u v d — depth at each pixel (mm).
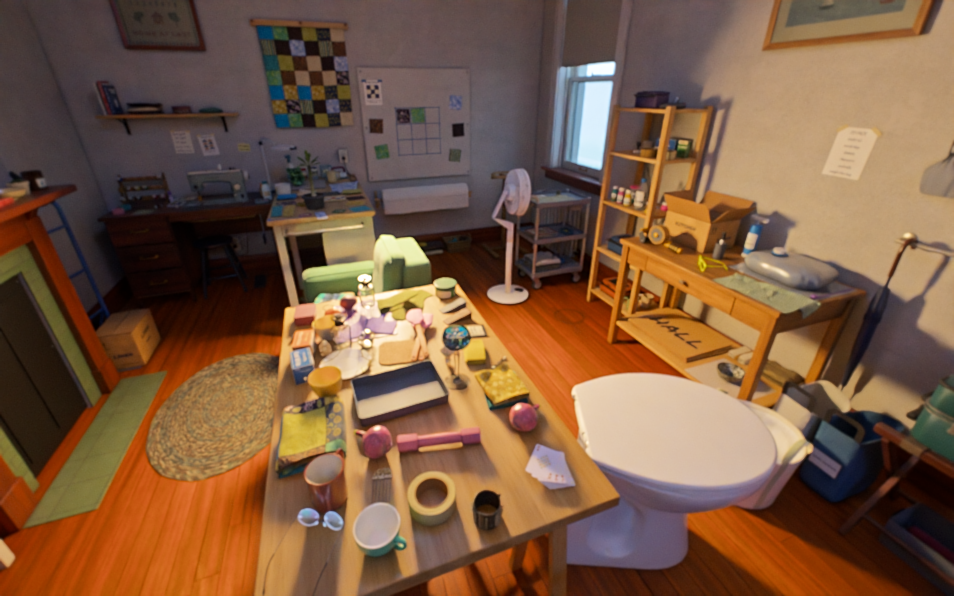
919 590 1377
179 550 1513
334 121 3578
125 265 3032
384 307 1673
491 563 1464
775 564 1455
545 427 1078
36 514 1642
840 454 1590
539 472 931
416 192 3901
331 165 3751
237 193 3279
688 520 1606
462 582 1408
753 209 2142
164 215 2984
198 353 2663
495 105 4045
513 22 3788
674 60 2572
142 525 1602
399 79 3626
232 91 3273
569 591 1381
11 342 1760
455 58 3743
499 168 4332
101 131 3096
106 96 2907
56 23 2785
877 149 1704
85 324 2195
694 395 1425
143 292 3147
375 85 3579
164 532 1576
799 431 1729
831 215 1896
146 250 3039
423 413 1128
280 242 2532
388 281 2098
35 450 1795
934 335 1625
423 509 830
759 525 1586
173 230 3076
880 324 1784
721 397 1415
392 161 3893
